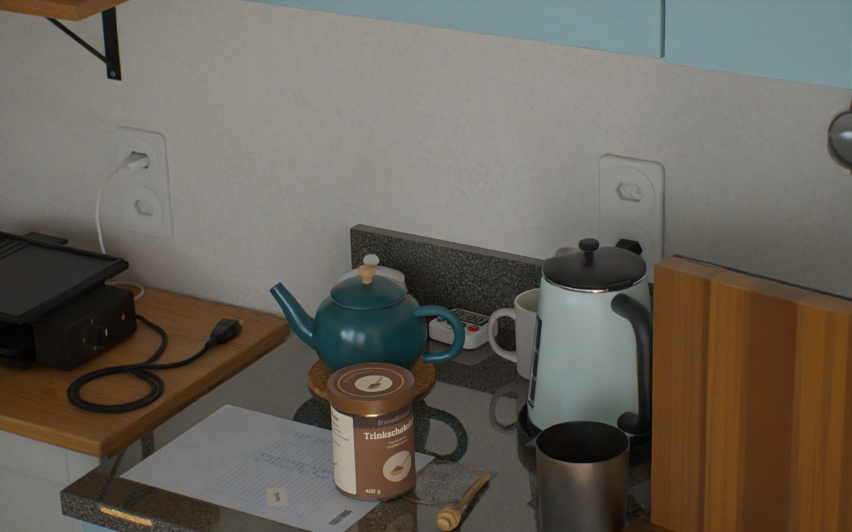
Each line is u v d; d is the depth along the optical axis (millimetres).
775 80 2472
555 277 2378
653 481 2243
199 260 3041
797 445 2110
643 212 2617
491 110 2692
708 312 2126
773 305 2073
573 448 2309
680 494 2226
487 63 2671
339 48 2782
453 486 2387
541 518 2274
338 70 2795
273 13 2818
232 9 2851
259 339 2916
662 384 2193
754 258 2570
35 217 3184
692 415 2181
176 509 2356
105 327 2870
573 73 2611
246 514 2341
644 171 2597
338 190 2865
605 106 2604
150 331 2948
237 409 2580
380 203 2836
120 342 2917
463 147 2735
